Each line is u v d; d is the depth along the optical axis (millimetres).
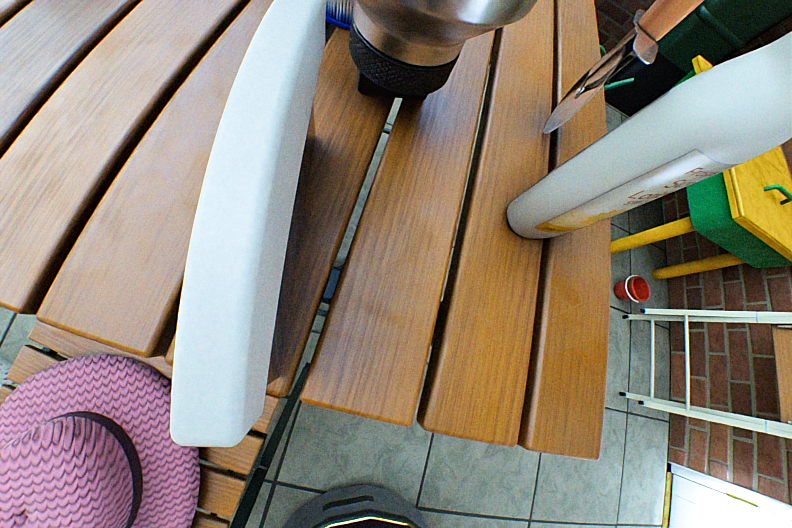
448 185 181
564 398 165
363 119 178
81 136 132
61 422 244
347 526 558
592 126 240
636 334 1136
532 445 153
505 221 186
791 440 706
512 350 164
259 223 54
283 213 72
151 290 125
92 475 224
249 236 53
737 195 688
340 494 677
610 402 1018
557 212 145
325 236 153
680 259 1243
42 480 205
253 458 334
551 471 892
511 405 155
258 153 56
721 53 1083
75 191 125
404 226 166
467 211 185
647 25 128
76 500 210
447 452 828
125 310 120
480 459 846
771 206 735
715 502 842
